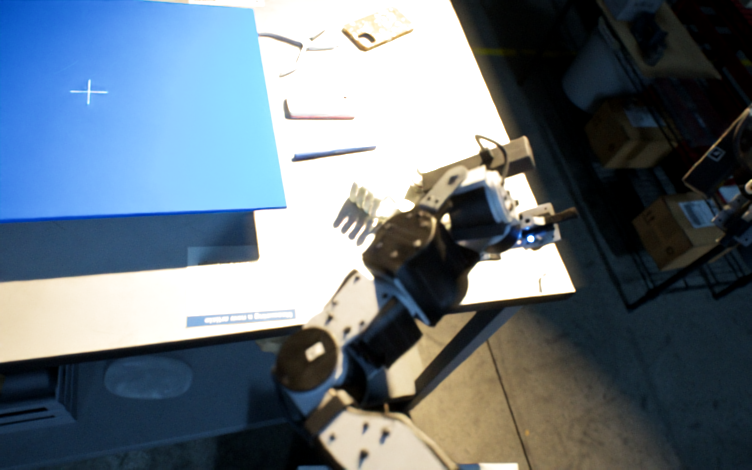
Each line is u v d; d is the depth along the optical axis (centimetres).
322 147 92.1
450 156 98.6
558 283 89.2
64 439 117.1
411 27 114.4
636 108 211.8
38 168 70.6
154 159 75.7
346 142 94.1
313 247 81.2
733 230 62.8
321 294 77.3
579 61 225.4
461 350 115.5
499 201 50.2
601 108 213.2
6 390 118.9
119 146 75.4
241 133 82.0
